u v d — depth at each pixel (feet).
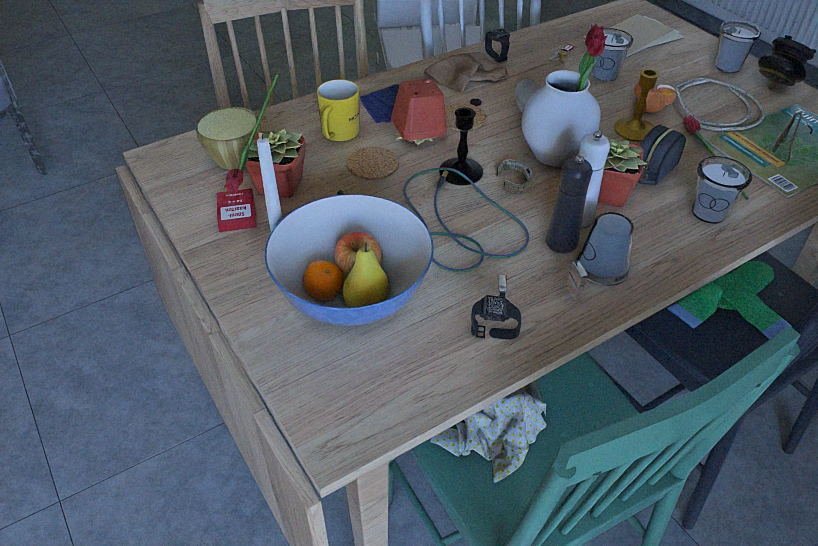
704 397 2.722
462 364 3.355
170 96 9.640
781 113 4.905
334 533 5.307
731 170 3.958
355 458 2.998
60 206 7.976
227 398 3.966
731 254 3.906
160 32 10.966
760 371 2.920
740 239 3.994
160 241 4.085
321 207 3.711
